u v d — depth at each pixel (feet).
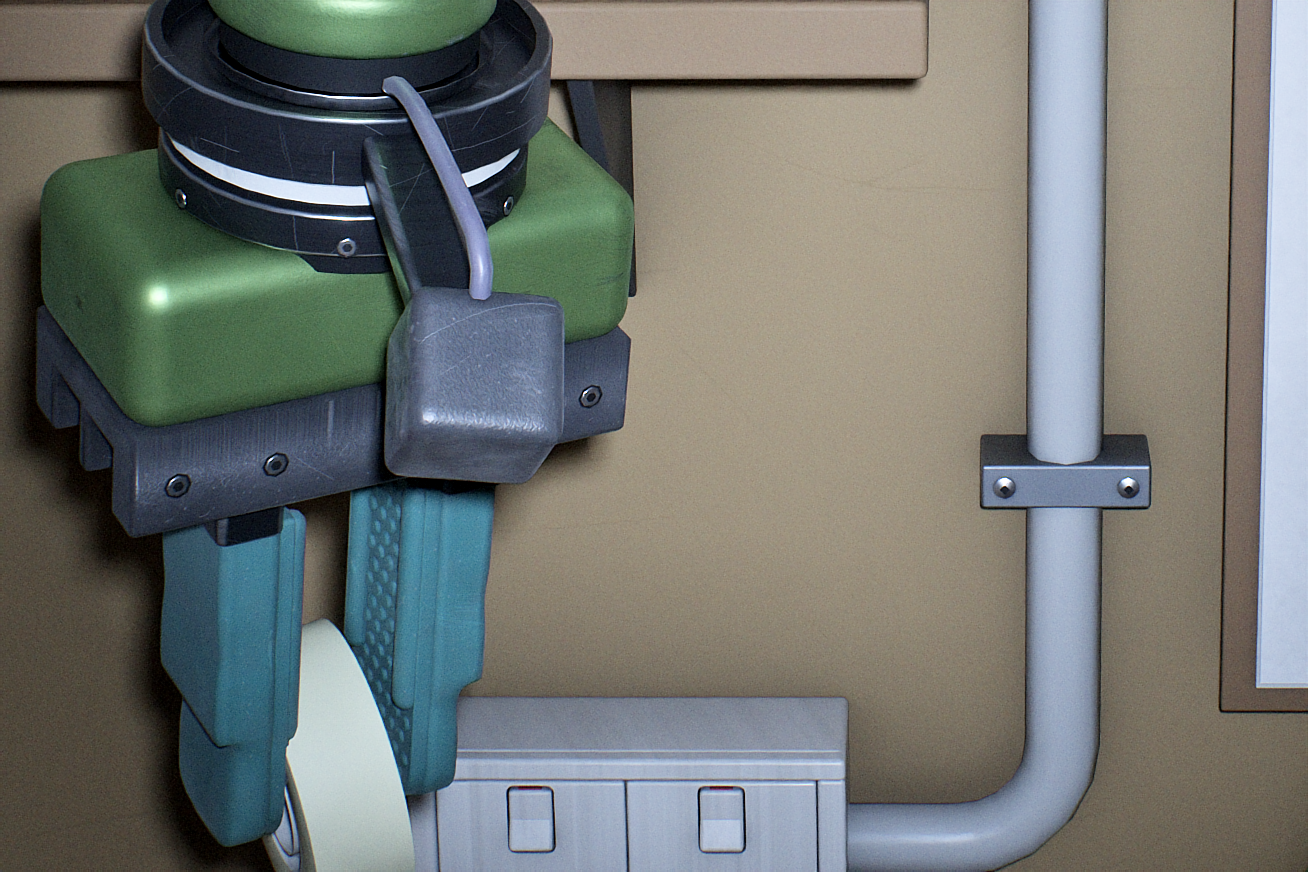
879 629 3.043
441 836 2.964
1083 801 3.084
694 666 3.056
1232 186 2.847
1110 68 2.900
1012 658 3.048
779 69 2.524
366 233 1.885
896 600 3.035
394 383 1.733
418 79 1.895
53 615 3.054
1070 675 2.975
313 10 1.851
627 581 3.035
